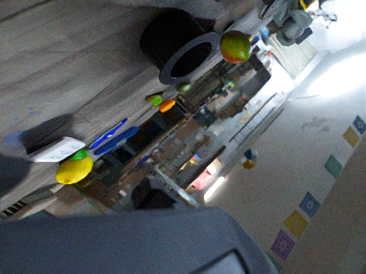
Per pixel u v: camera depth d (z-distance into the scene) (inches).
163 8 7.51
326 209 46.42
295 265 40.87
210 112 129.20
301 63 191.39
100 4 5.24
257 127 162.18
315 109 113.43
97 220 2.01
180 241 2.64
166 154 133.69
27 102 6.26
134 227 2.28
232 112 151.06
